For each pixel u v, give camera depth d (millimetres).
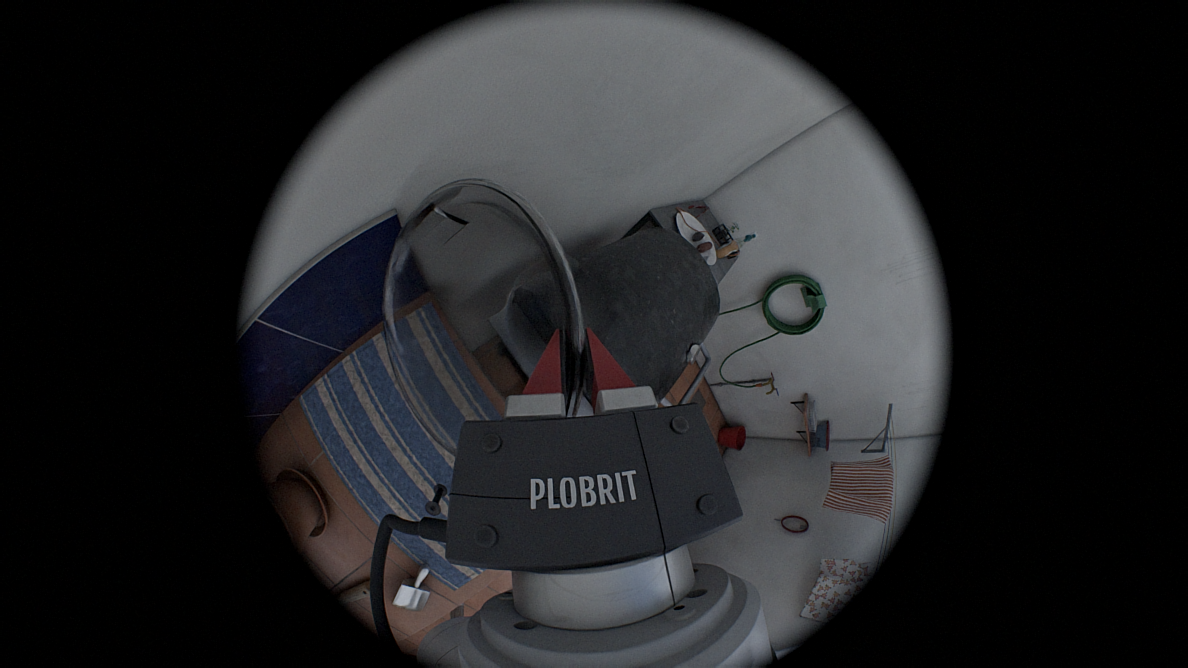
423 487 250
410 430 262
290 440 129
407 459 248
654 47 90
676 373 501
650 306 436
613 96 159
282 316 82
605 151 274
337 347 200
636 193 522
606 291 405
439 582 205
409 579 173
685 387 1821
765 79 137
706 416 1919
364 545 158
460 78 67
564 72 104
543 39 61
